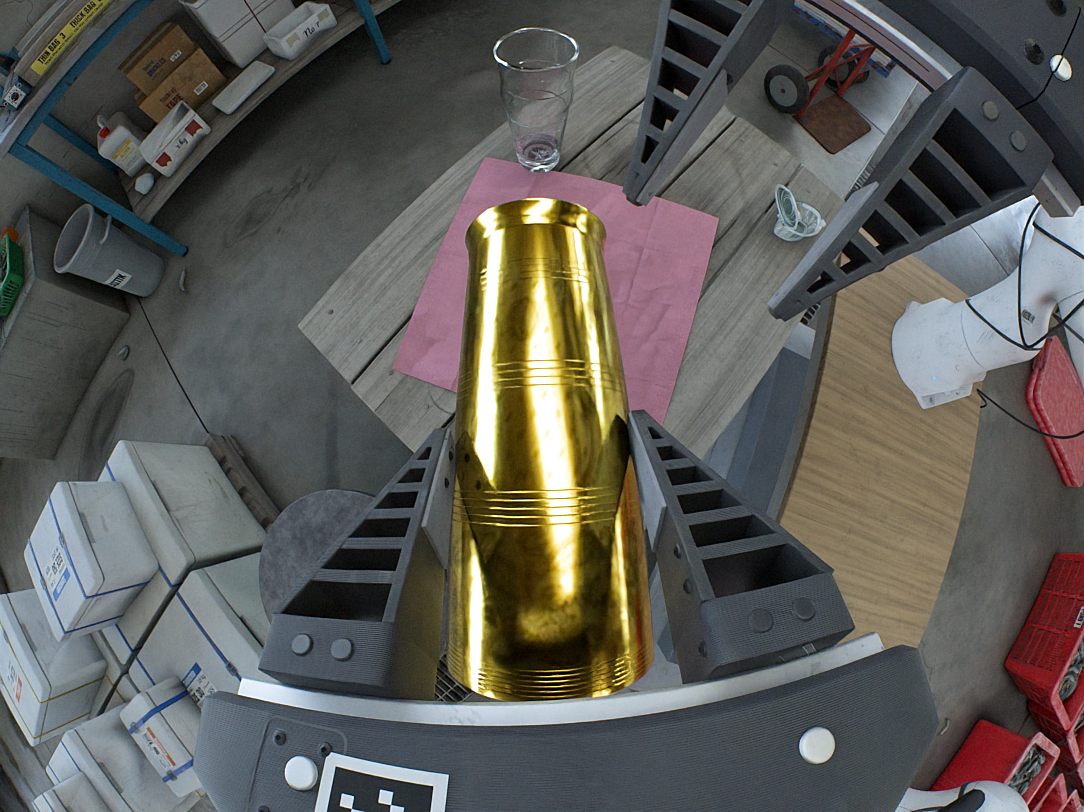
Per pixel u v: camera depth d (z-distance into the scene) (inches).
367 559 3.38
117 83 34.19
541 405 4.36
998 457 39.11
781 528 2.92
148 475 28.73
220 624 25.30
